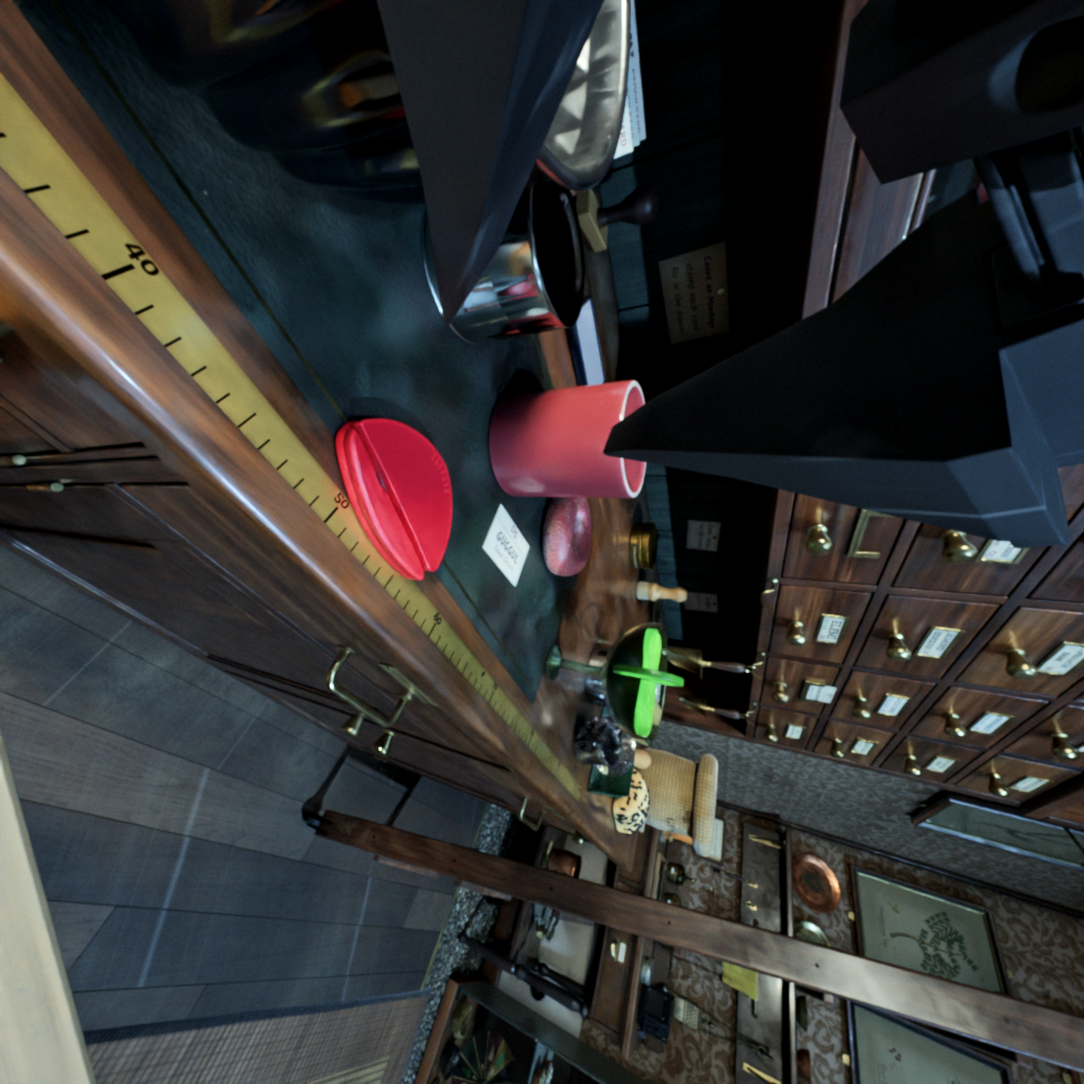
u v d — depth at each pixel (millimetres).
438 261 78
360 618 211
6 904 113
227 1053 1025
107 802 806
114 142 120
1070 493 352
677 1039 1803
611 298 546
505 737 348
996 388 55
